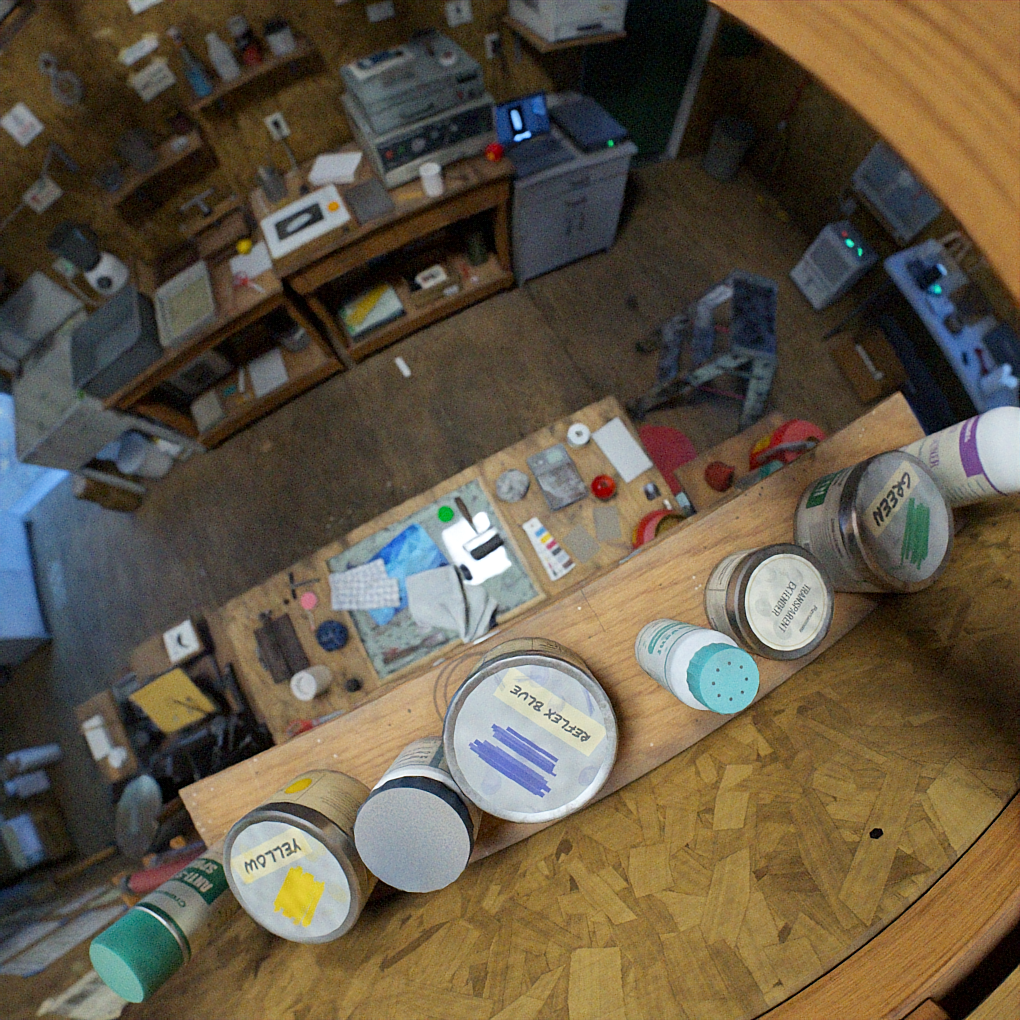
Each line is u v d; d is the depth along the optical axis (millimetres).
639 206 2538
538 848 330
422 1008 185
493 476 1283
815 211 2380
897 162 1579
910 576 304
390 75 1139
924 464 321
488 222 2280
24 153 743
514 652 302
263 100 1203
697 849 238
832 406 2302
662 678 297
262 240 1542
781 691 369
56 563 2093
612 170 1799
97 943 152
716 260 2468
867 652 334
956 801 148
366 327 2070
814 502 375
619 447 1296
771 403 2297
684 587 393
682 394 2298
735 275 1582
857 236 1974
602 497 1219
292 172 1543
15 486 2182
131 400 1509
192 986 239
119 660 2003
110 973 146
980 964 80
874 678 294
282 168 1527
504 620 1211
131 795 900
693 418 2274
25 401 1434
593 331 2360
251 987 234
